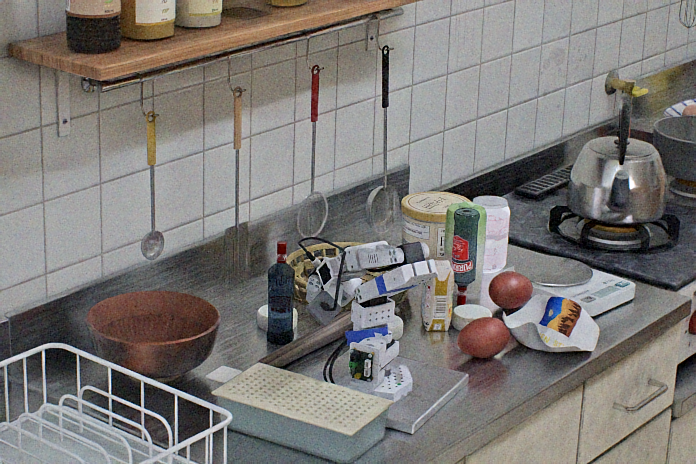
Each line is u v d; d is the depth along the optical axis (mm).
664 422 2711
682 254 2835
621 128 2789
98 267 2380
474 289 2628
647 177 2824
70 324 2348
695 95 3819
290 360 2347
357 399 2139
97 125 2308
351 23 2640
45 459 2054
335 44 2697
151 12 2152
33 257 2272
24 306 2279
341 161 2790
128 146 2368
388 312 2256
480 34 3038
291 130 2660
